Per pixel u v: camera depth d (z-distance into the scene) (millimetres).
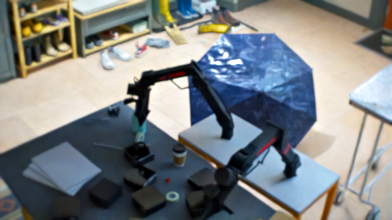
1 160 2346
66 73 4609
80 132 2570
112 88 4414
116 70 4683
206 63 3610
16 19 4159
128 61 4837
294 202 2162
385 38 5575
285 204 2161
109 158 2407
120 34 5196
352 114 4220
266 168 2350
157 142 2529
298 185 2256
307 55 5102
